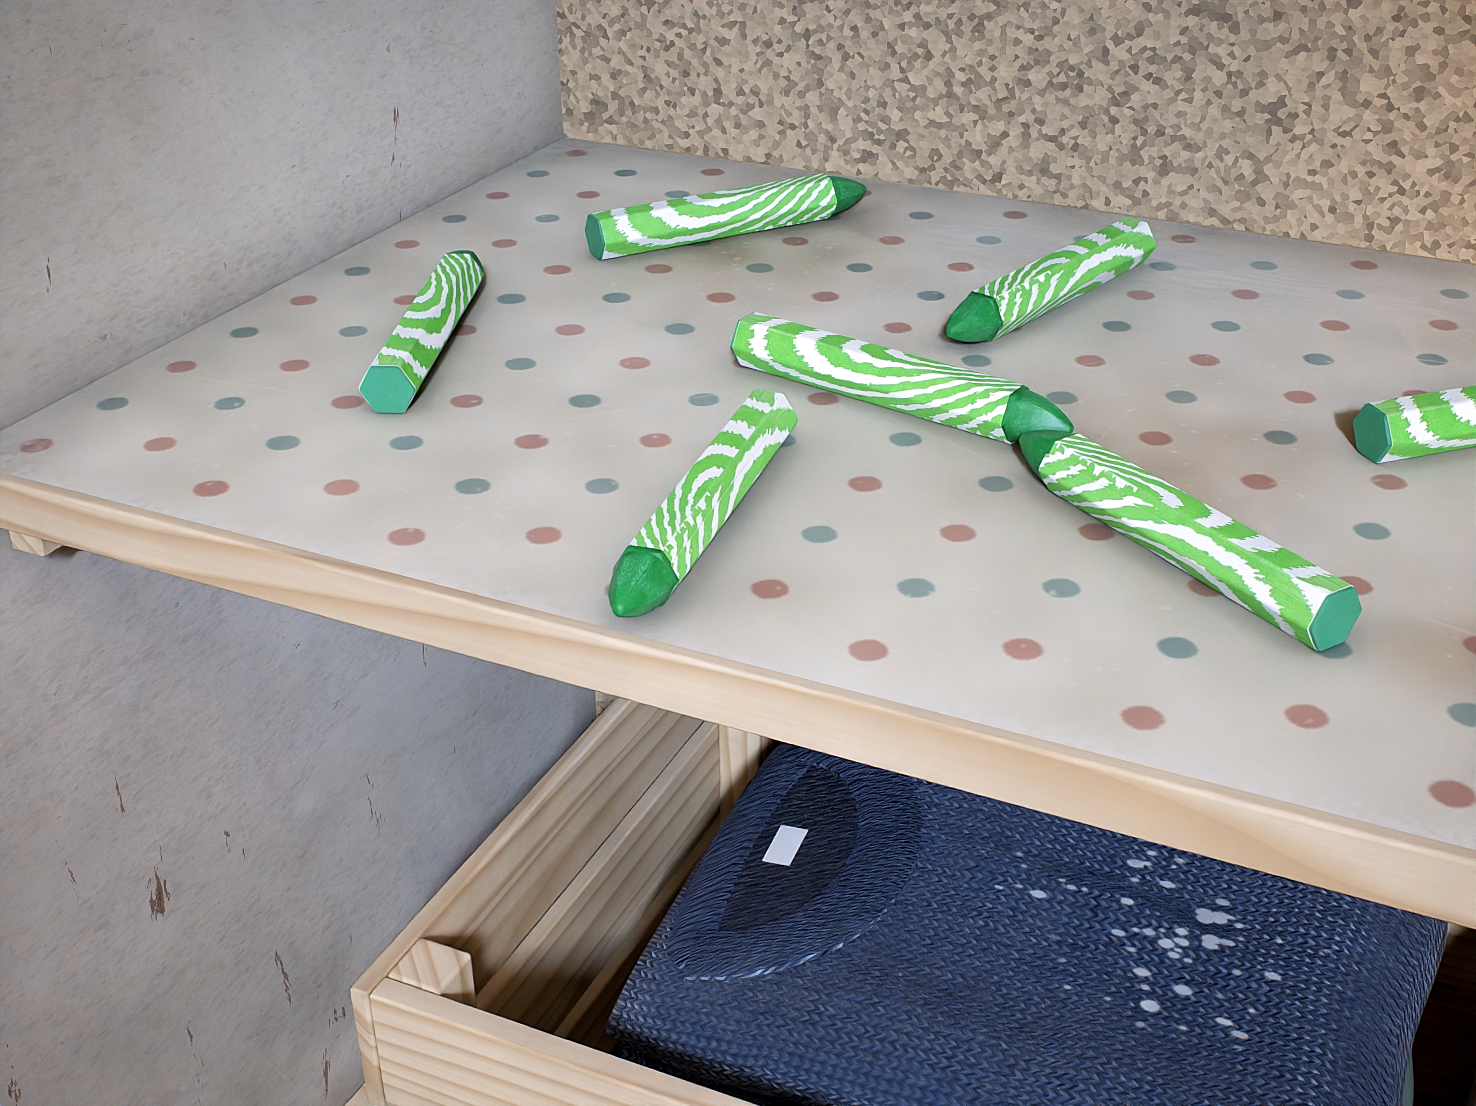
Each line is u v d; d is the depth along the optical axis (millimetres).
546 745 932
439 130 728
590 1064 573
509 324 619
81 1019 642
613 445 535
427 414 555
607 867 767
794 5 739
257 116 626
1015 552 476
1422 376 574
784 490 509
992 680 423
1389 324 613
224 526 493
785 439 537
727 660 432
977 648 435
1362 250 677
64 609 591
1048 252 677
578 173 767
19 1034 614
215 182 614
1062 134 714
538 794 697
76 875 624
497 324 619
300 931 759
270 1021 753
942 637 440
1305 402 558
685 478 480
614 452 531
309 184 660
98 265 573
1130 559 473
